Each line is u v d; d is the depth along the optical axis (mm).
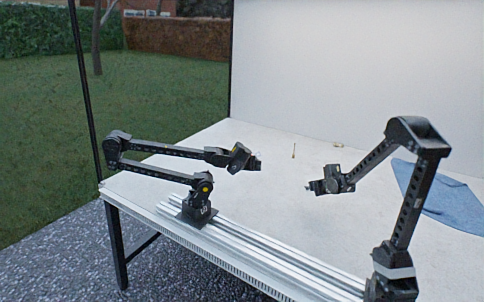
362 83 1783
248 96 2279
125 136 988
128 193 1336
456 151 1615
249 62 2184
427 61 1567
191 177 1080
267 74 2129
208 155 1041
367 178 1546
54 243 1989
